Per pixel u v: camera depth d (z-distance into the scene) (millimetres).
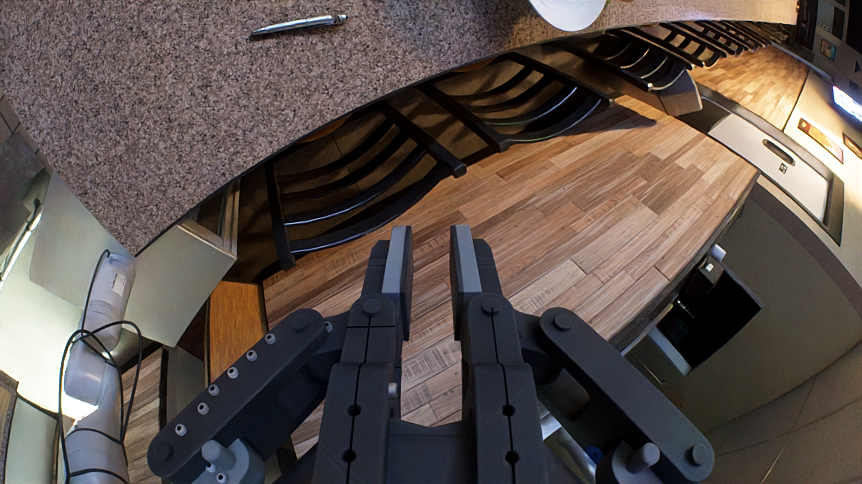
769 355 1332
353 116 934
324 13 364
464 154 1967
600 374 59
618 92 2096
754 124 1544
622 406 52
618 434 53
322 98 456
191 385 1824
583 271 1244
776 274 1177
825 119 1085
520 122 816
